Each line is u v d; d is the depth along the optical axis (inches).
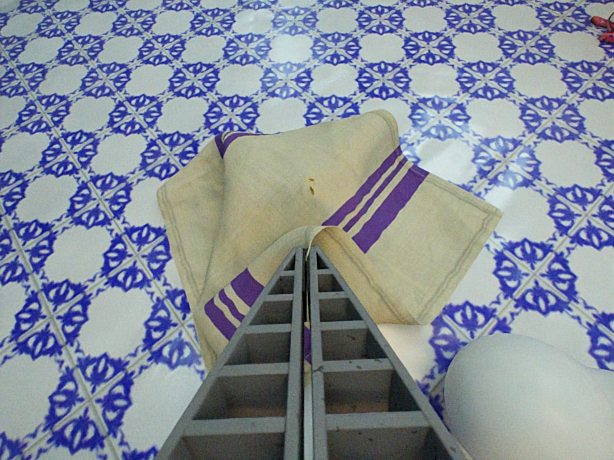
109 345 7.04
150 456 6.08
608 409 4.25
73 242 8.24
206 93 10.42
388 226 7.71
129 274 7.76
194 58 11.24
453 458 2.39
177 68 11.05
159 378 6.68
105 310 7.39
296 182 6.39
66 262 7.99
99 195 8.85
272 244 6.56
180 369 6.74
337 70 10.55
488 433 4.42
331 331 3.69
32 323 7.35
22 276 7.89
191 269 7.68
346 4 12.15
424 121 9.37
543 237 7.58
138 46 11.72
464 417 4.76
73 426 6.38
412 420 2.68
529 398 4.24
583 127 8.95
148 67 11.16
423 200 8.15
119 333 7.14
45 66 11.51
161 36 11.91
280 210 6.56
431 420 2.66
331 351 3.87
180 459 2.66
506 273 7.25
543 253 7.41
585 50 10.31
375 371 3.17
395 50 10.83
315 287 4.41
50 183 9.13
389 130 7.88
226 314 6.41
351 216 7.12
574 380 4.33
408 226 7.82
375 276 6.38
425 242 7.64
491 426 4.39
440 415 6.11
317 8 12.14
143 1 13.03
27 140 9.93
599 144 8.67
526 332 6.68
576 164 8.43
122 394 6.59
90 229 8.38
